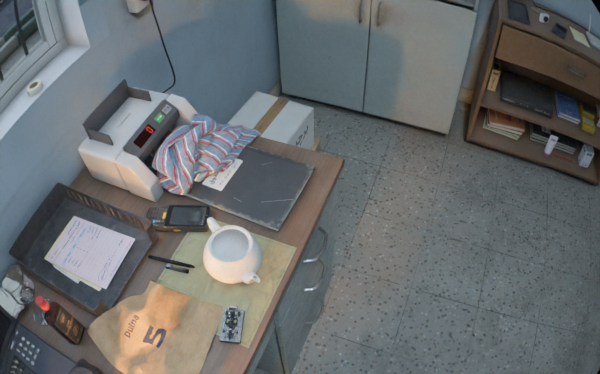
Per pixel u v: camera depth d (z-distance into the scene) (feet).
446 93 6.569
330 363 5.077
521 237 6.089
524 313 5.297
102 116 3.574
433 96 6.718
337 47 6.752
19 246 3.156
